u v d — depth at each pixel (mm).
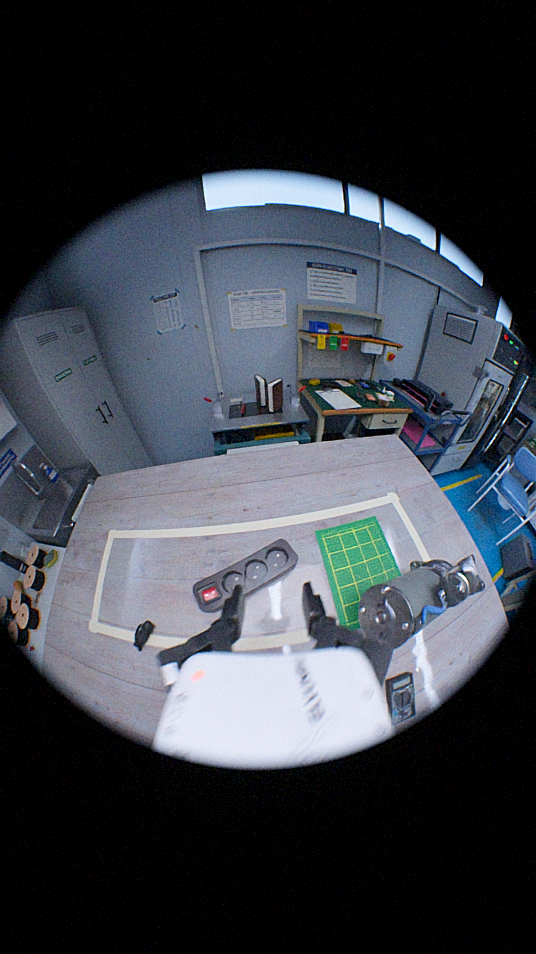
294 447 786
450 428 1130
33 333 366
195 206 411
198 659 64
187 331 1110
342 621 331
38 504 708
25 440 634
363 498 576
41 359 471
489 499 1211
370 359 1310
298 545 494
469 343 673
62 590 363
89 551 488
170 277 785
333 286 911
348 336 942
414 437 1278
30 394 512
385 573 392
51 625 260
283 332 1195
